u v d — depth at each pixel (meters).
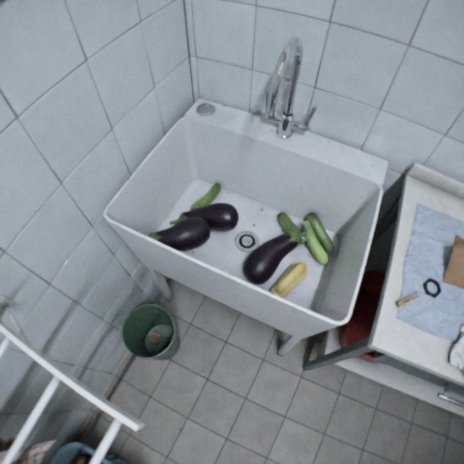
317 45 0.720
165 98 0.917
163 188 1.058
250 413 1.281
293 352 1.416
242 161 1.048
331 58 0.732
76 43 0.531
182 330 1.481
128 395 1.324
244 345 1.439
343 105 0.832
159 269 1.023
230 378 1.363
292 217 1.152
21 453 0.508
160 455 1.191
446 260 0.725
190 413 1.286
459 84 0.612
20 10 0.399
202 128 1.009
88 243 0.853
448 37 0.546
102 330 1.130
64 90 0.561
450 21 0.520
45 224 0.664
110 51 0.624
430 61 0.608
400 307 0.668
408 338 0.631
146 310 1.291
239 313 1.521
